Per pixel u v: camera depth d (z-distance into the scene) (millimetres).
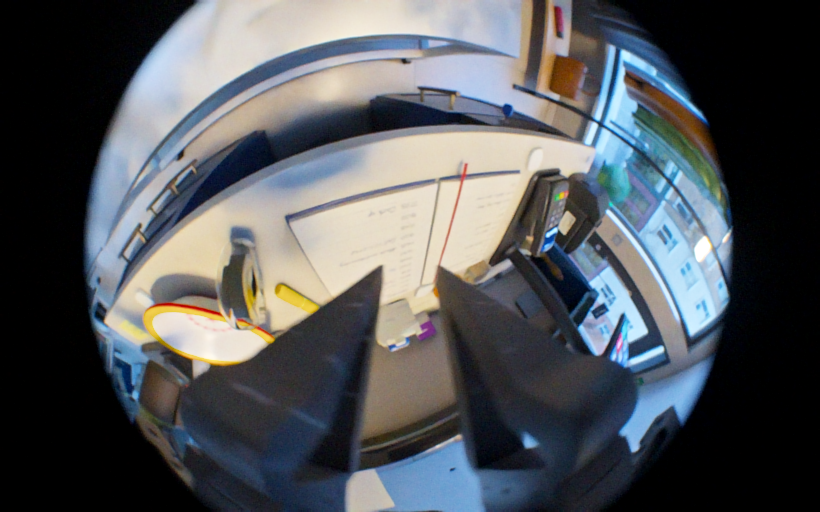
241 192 98
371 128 739
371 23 116
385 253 219
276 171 108
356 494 186
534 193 274
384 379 444
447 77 645
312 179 125
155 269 65
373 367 465
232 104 262
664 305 357
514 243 410
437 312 574
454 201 203
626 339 188
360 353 51
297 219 136
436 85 668
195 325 138
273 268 166
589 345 1164
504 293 606
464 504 527
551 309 322
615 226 795
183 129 237
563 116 866
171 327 91
